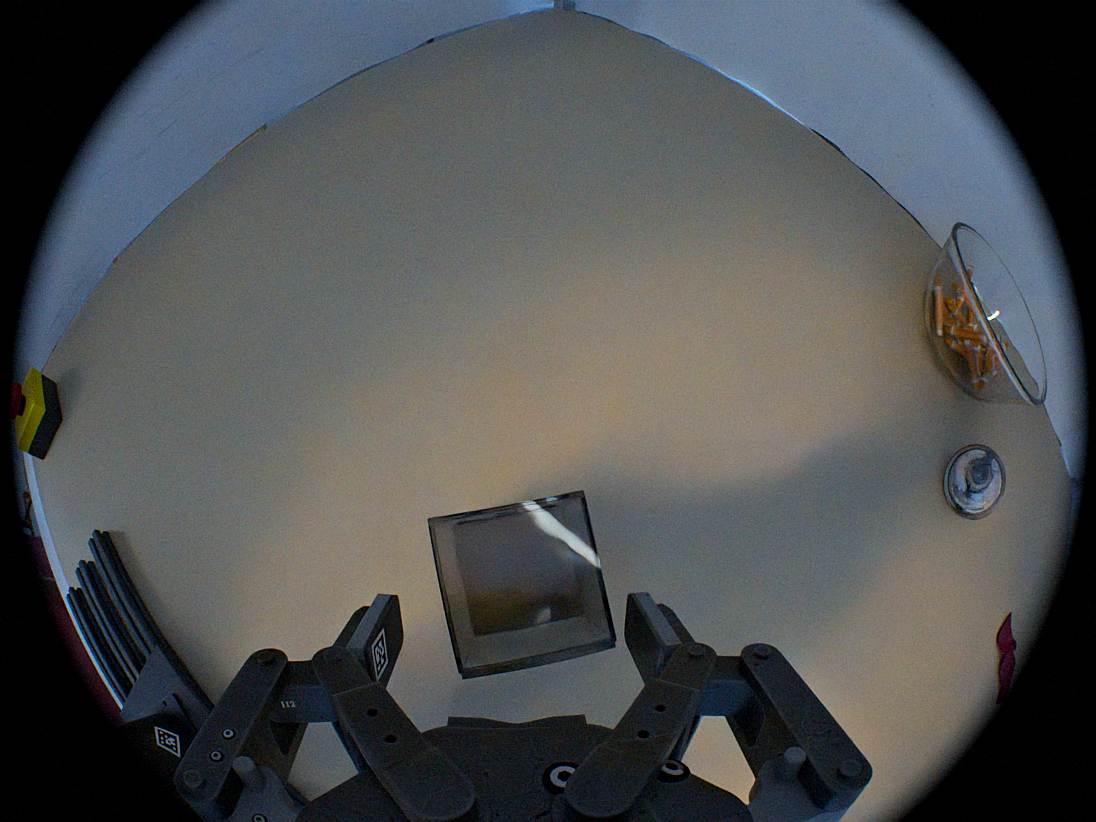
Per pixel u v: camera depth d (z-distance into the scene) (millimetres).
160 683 166
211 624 213
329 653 88
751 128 453
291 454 262
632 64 477
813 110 459
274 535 242
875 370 340
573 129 398
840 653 250
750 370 320
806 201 411
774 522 281
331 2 295
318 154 358
